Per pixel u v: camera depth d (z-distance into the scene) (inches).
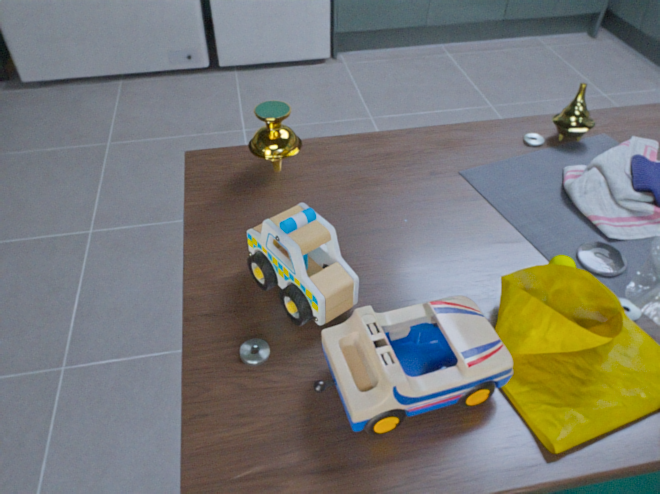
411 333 20.75
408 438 19.20
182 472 18.37
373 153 32.45
